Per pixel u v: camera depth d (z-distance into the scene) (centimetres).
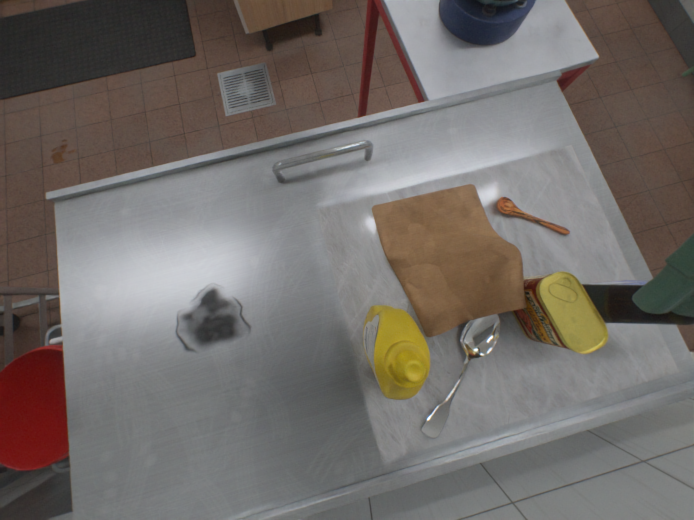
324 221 43.9
